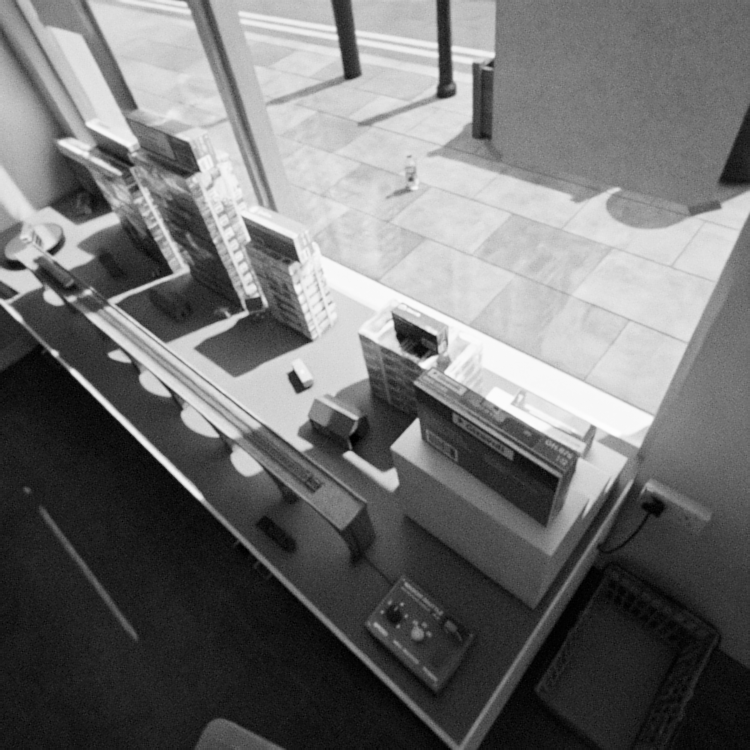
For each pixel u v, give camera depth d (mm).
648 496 1283
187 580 1972
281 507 1417
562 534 934
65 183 2701
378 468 1448
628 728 1500
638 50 789
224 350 1826
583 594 1741
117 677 1792
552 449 832
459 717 1061
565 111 926
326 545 1331
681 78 776
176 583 1971
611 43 807
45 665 1853
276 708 1664
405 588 1176
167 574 1998
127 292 2118
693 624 1599
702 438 1082
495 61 952
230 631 1833
